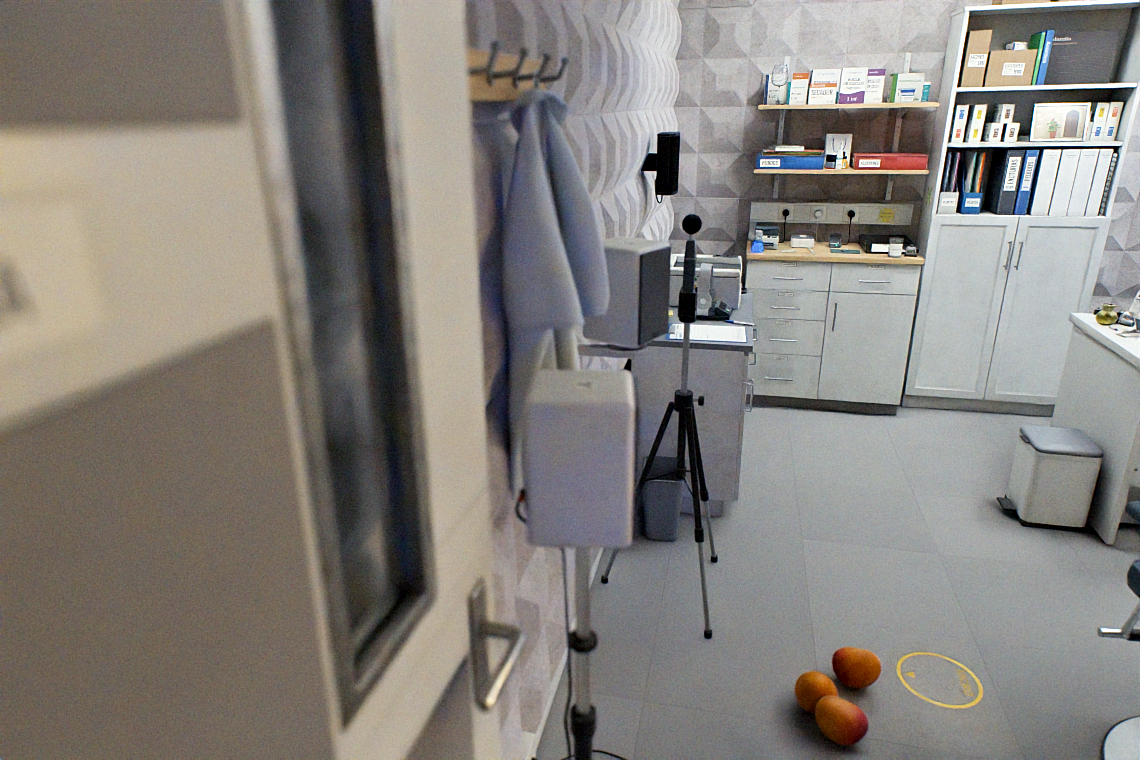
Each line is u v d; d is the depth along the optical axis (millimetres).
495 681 842
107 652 389
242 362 469
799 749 2049
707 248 4532
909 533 3059
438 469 787
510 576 1518
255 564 498
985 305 4022
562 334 1413
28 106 326
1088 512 3045
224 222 453
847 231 4313
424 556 764
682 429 2478
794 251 4085
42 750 359
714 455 3093
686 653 2401
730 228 4467
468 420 858
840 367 4125
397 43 636
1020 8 3581
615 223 2459
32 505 342
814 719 2147
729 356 2940
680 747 2056
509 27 1333
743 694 2236
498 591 1467
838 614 2580
